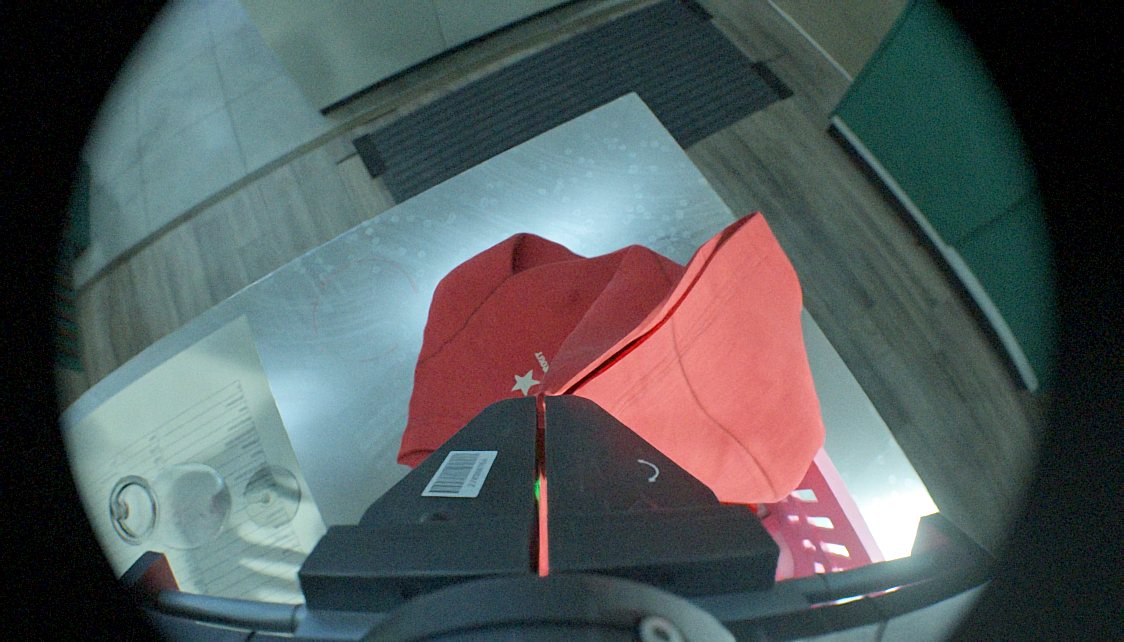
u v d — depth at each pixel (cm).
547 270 27.4
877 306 118.6
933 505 25.3
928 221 114.1
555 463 10.0
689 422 19.4
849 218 126.4
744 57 144.2
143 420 27.8
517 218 31.5
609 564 6.0
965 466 105.0
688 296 19.1
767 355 21.6
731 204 128.2
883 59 101.6
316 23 106.7
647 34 147.5
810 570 23.5
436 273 30.4
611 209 31.6
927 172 107.1
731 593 6.1
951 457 105.9
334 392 28.2
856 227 125.5
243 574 24.9
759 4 153.1
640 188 32.0
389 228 31.5
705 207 31.5
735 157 132.8
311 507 26.1
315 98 126.2
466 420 23.5
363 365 28.7
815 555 23.4
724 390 20.5
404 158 134.3
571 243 30.9
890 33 95.3
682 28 148.3
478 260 28.8
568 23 150.1
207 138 140.8
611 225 31.2
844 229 125.4
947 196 104.9
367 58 124.2
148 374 28.7
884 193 127.0
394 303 29.9
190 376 28.6
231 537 25.6
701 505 8.3
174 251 128.3
